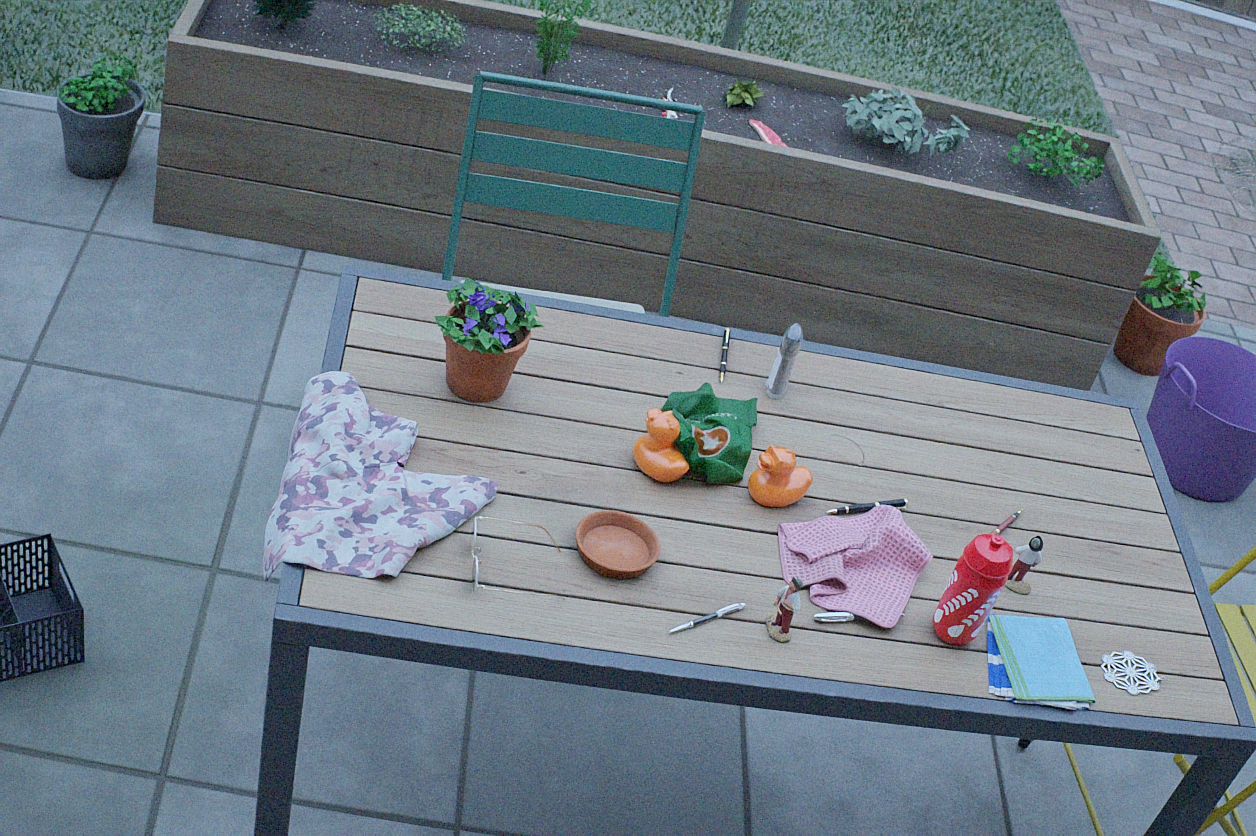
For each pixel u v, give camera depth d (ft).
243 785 9.173
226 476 11.010
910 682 7.627
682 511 8.154
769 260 13.272
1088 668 7.971
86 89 12.784
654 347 9.109
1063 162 13.355
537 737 9.982
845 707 7.510
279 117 12.368
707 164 12.715
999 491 8.865
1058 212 13.026
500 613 7.360
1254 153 18.965
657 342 9.150
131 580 10.107
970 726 7.638
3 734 8.975
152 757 9.150
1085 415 9.602
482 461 8.086
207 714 9.484
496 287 10.526
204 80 12.145
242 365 11.901
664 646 7.444
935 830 10.131
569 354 8.884
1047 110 18.222
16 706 9.148
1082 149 14.322
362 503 7.517
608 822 9.620
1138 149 18.178
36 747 8.975
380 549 7.410
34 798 8.720
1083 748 10.958
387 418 8.072
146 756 9.144
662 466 8.192
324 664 10.003
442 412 8.291
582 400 8.622
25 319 11.703
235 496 10.898
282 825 7.928
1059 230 13.119
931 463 8.911
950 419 9.249
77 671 9.463
